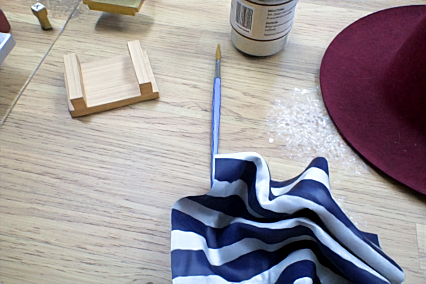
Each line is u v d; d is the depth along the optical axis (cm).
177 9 51.6
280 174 37.7
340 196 36.5
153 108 42.0
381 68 45.3
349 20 51.0
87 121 40.9
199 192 36.4
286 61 46.5
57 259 32.6
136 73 40.8
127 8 46.0
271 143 39.7
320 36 49.1
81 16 50.4
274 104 42.7
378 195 36.6
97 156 38.4
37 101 42.3
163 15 50.9
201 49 47.4
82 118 41.1
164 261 32.7
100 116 41.3
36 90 43.2
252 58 46.7
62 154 38.5
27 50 46.7
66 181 36.8
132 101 41.9
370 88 43.7
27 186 36.4
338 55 46.8
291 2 40.6
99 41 47.8
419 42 37.2
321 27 50.1
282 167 38.1
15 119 40.8
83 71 43.3
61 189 36.3
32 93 42.9
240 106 42.4
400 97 40.3
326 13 51.7
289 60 46.6
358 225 34.9
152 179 37.1
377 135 40.1
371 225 34.9
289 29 44.6
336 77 44.7
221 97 43.1
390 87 41.7
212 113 41.2
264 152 39.1
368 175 37.8
